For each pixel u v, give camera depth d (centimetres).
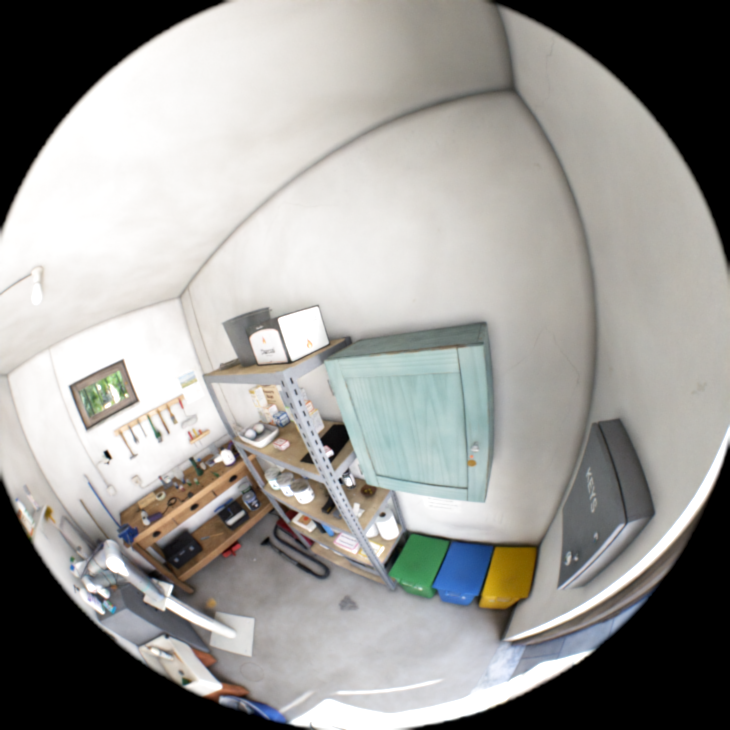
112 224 42.6
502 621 52.9
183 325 195.0
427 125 48.2
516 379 65.1
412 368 58.6
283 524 171.9
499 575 68.3
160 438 161.1
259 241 103.3
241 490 204.6
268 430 123.8
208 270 140.6
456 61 20.4
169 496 133.2
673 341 11.0
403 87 34.6
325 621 86.3
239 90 23.7
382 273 77.7
